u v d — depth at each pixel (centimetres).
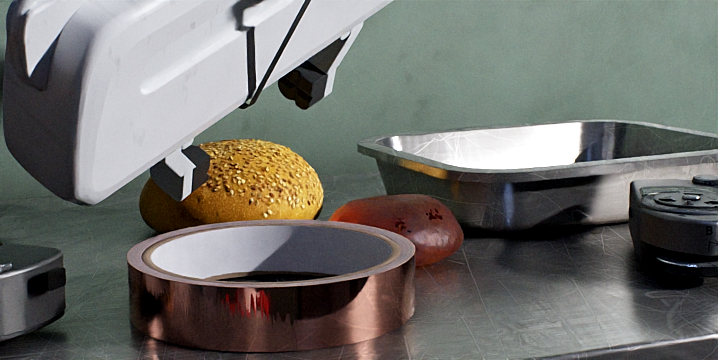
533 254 43.9
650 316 35.8
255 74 40.2
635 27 67.8
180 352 33.0
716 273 38.5
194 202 45.4
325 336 33.1
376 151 50.3
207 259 40.1
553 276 40.7
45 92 33.9
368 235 39.1
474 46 64.3
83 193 36.1
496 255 43.8
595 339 33.7
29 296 33.5
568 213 46.9
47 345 33.7
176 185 43.3
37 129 35.1
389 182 51.7
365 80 62.3
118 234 48.1
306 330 32.9
